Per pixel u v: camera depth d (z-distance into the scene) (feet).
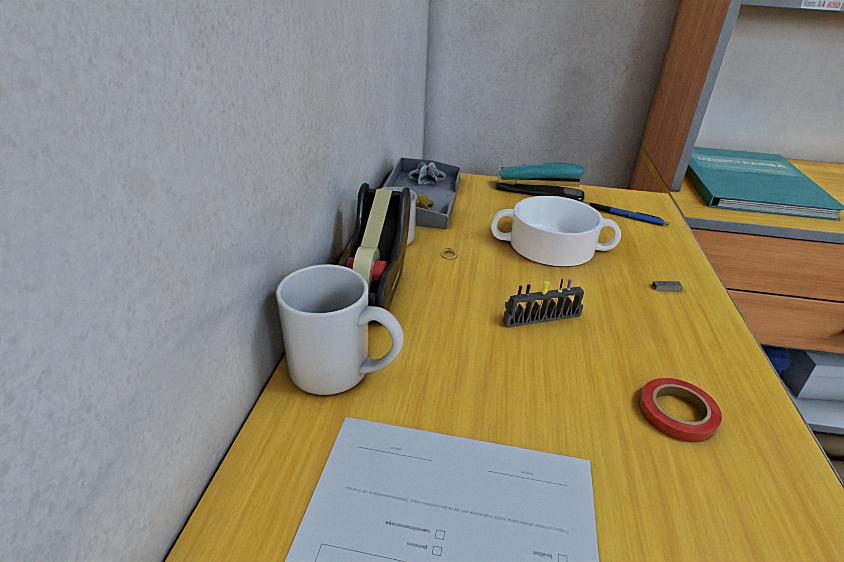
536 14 3.837
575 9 3.782
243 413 1.483
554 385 1.646
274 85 1.427
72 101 0.761
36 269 0.734
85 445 0.872
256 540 1.183
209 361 1.255
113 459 0.947
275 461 1.363
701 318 1.987
